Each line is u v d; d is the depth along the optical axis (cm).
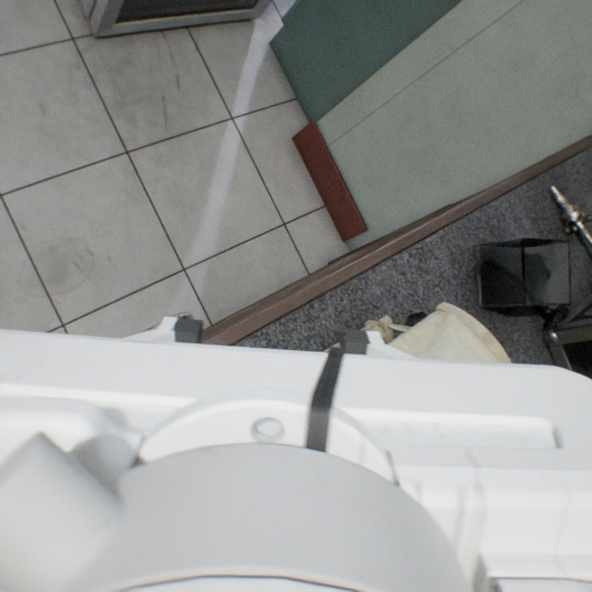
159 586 6.5
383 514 8.4
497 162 118.2
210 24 158.6
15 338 17.2
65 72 136.4
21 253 124.2
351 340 22.0
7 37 131.2
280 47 163.7
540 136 108.6
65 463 7.8
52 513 7.3
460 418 15.1
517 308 77.0
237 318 92.5
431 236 72.1
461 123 121.0
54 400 11.8
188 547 7.0
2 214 123.8
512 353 75.0
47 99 133.1
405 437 14.2
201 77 154.0
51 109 133.2
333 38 147.4
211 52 157.0
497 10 104.7
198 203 146.6
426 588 7.3
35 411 11.3
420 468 12.4
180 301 139.5
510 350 74.9
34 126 130.5
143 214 139.2
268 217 155.5
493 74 110.8
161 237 140.3
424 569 7.7
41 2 136.7
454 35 113.6
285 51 162.8
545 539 12.0
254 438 12.2
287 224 157.9
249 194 154.1
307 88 162.3
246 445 9.1
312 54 155.4
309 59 157.0
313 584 6.6
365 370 17.1
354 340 22.0
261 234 153.7
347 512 8.0
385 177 144.0
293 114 166.0
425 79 123.3
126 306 133.1
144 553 7.1
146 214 139.6
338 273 64.3
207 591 6.3
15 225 124.8
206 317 141.9
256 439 12.2
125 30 142.6
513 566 11.7
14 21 132.6
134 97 143.8
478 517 11.8
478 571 12.0
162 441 12.1
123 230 136.2
